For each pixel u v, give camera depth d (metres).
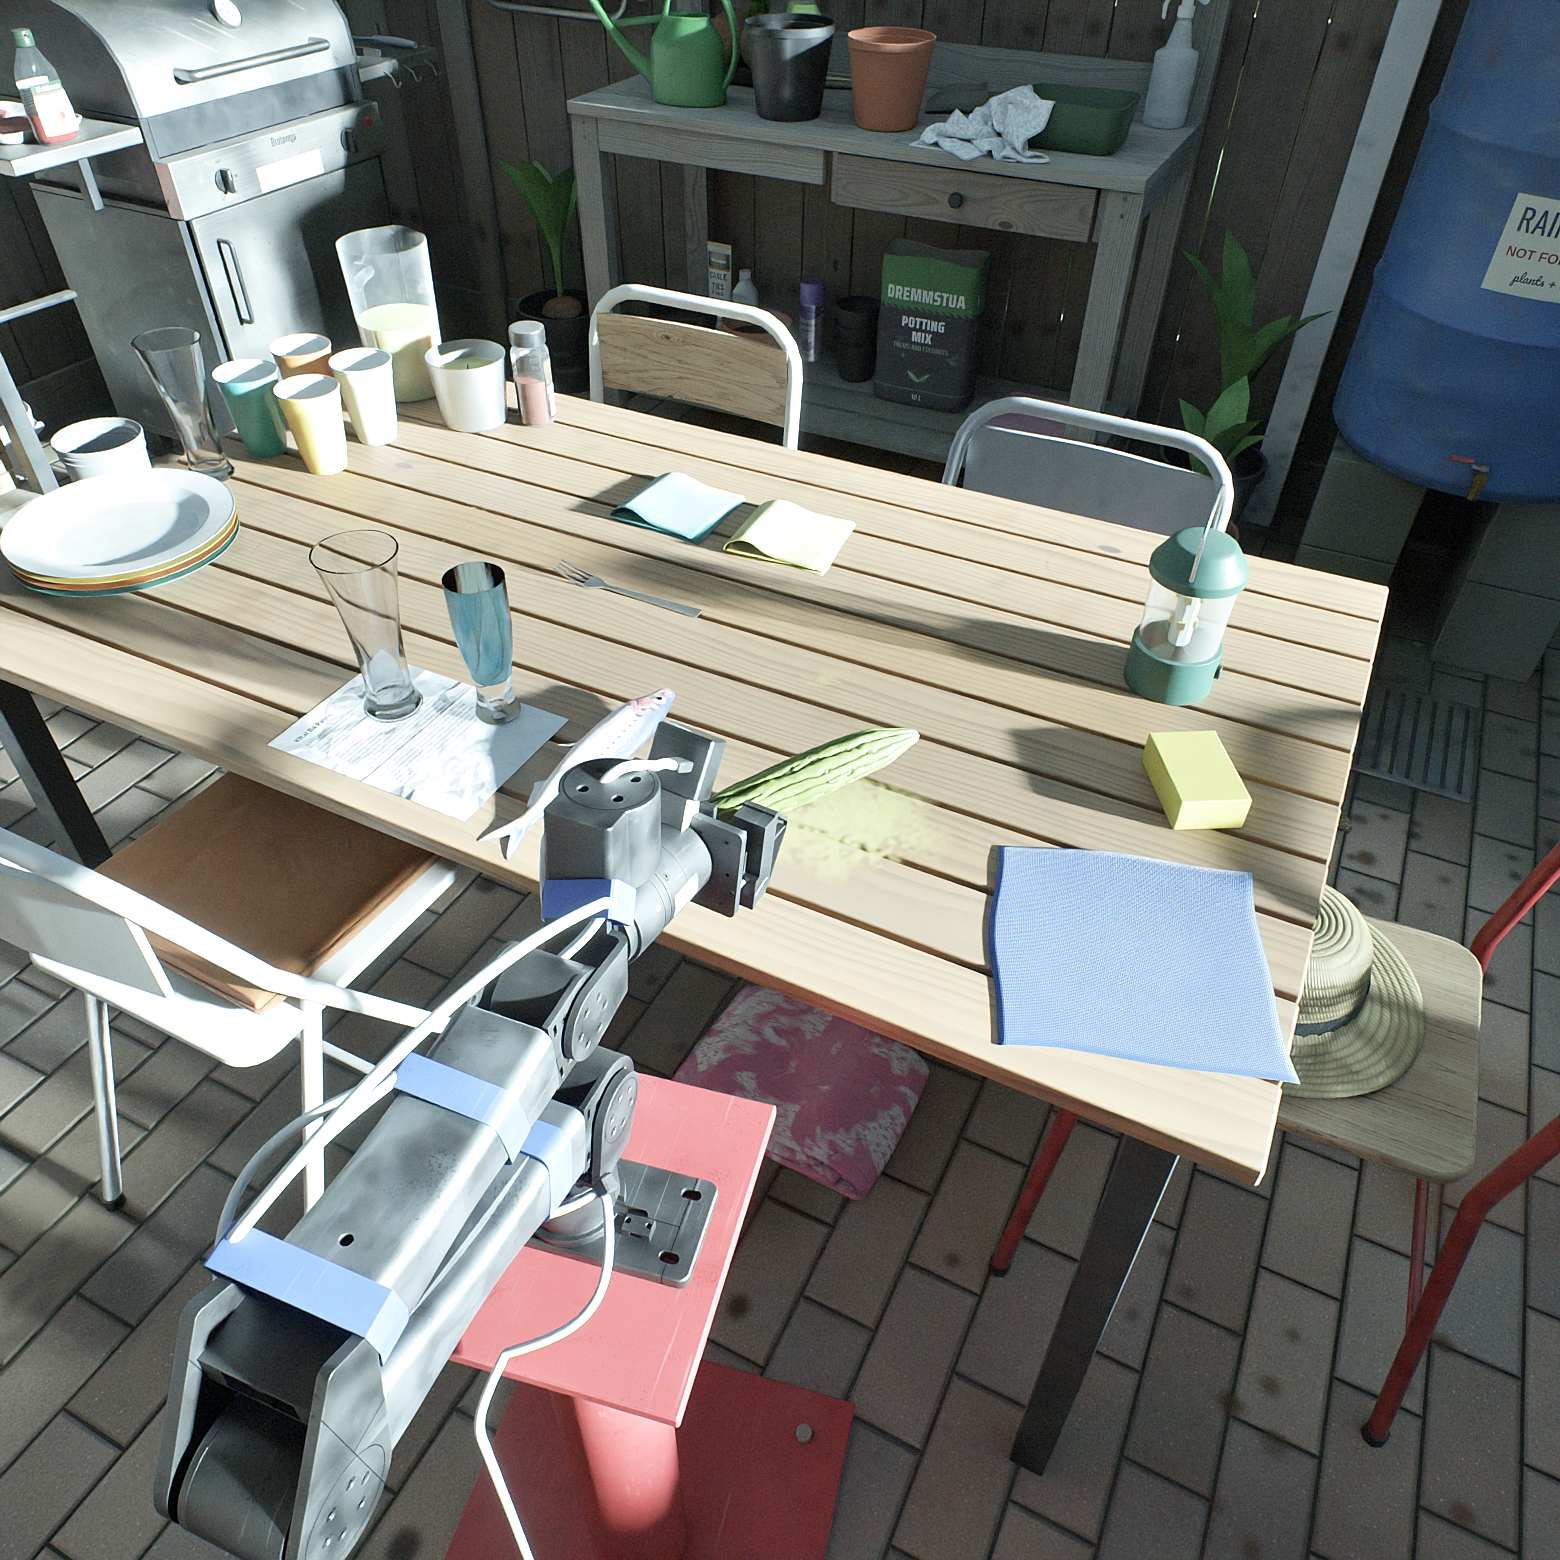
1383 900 2.027
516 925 1.965
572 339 3.421
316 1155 1.353
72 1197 1.598
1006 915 0.997
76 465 2.830
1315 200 2.617
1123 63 2.584
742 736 1.177
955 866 1.042
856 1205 1.597
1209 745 1.116
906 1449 1.372
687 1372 0.746
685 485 1.537
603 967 0.679
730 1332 1.469
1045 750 1.163
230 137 2.704
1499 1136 1.688
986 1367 1.441
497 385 1.647
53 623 1.319
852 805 1.099
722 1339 1.463
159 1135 1.668
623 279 3.526
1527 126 1.920
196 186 2.615
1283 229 2.677
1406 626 2.654
